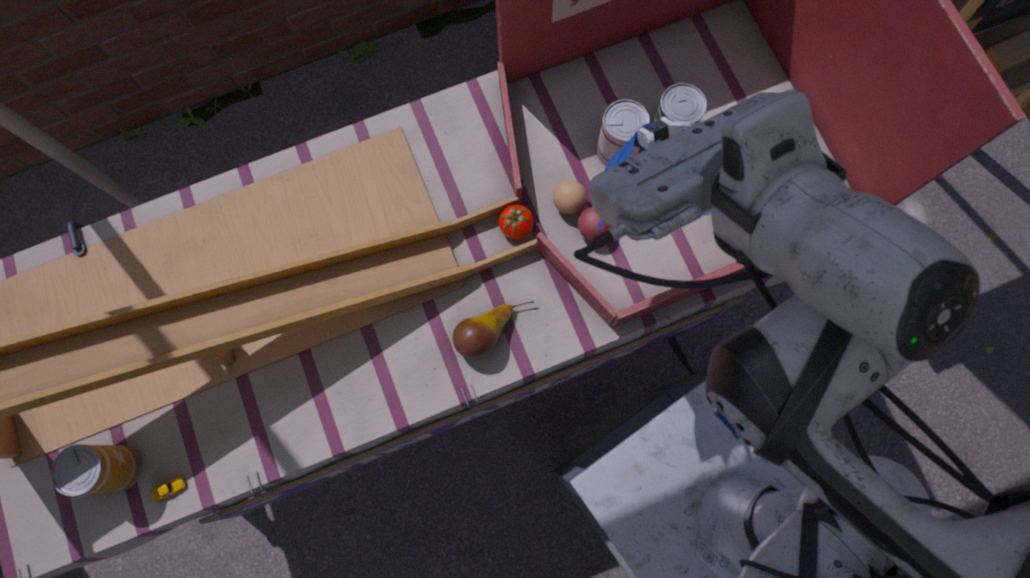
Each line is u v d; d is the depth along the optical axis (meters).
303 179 1.162
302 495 1.753
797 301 0.512
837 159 1.153
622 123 1.065
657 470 1.100
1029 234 1.897
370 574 1.705
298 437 1.061
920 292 0.394
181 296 0.947
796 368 0.477
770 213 0.471
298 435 1.062
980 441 1.762
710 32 1.224
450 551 1.716
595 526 1.596
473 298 1.111
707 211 1.142
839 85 1.072
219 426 1.067
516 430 1.786
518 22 1.041
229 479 1.047
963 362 1.813
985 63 0.802
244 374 1.086
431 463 1.768
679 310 1.102
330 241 1.134
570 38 1.141
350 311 1.039
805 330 0.487
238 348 1.093
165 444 1.061
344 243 1.133
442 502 1.744
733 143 0.468
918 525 0.444
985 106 0.820
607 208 0.564
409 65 2.049
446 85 2.031
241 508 1.097
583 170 1.162
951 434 1.768
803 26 1.101
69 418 1.069
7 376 0.881
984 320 1.839
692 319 1.153
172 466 1.053
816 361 0.474
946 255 0.397
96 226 1.150
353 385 1.080
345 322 1.101
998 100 0.798
